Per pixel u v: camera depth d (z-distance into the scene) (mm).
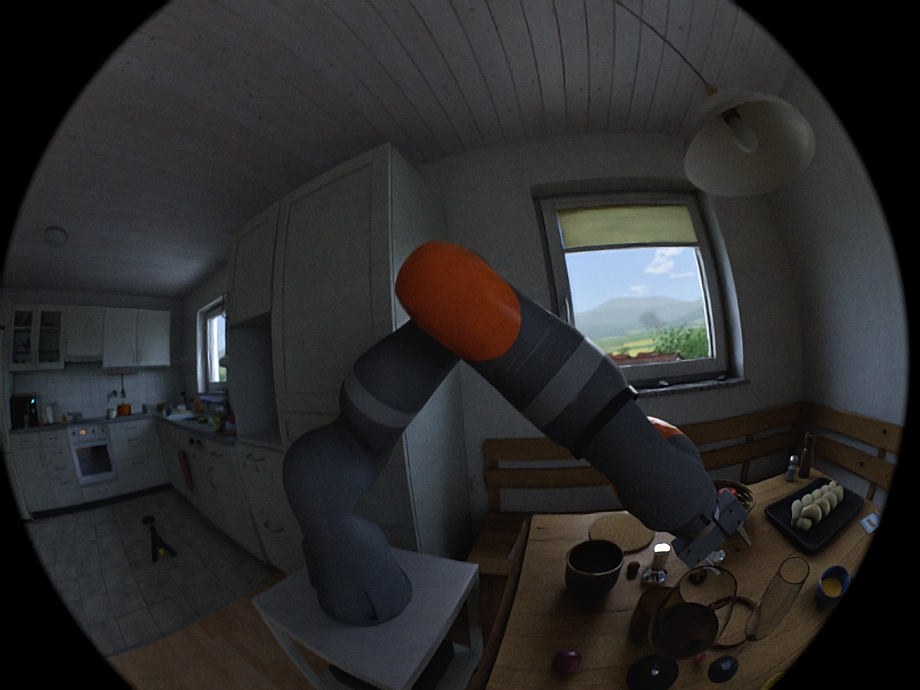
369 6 352
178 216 1160
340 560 438
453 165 1342
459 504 1201
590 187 1185
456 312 304
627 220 1141
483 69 721
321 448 454
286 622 367
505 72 733
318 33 418
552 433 325
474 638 612
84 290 1137
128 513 1131
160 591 587
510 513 1256
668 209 1048
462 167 1325
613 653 215
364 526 496
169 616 459
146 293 2048
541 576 466
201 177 943
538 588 430
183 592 697
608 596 353
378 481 853
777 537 230
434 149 1272
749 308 835
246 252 1122
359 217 862
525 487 1218
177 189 920
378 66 661
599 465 279
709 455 902
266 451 1059
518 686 201
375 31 478
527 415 344
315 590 504
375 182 832
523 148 1206
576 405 294
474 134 1162
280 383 997
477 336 309
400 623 424
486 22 469
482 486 1314
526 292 1240
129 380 1890
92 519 680
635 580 368
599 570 419
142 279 1705
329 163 1244
